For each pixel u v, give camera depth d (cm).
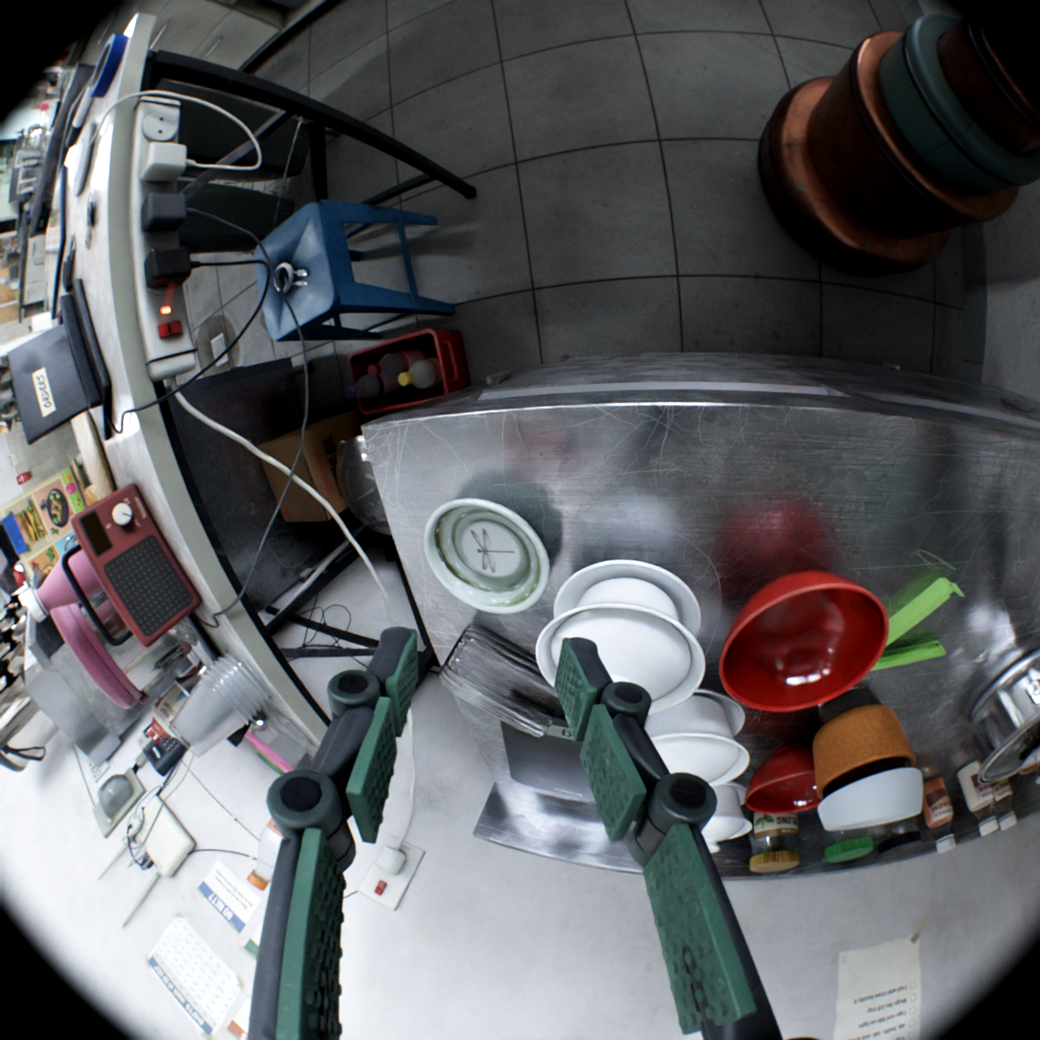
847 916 20.5
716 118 53.8
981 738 16.1
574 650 12.9
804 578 17.1
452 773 56.9
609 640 18.7
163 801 38.3
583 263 85.0
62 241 15.1
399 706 10.1
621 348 93.3
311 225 54.8
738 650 22.5
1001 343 39.8
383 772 7.6
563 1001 21.1
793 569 21.1
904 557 17.8
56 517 106.3
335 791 5.7
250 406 98.4
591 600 21.2
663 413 19.6
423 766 58.3
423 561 30.8
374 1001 19.3
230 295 120.3
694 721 23.6
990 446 12.3
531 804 47.6
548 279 89.6
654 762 7.9
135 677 35.8
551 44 51.2
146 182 13.6
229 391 89.8
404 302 81.0
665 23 39.6
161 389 24.7
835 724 20.9
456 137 73.1
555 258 86.2
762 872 30.3
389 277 100.6
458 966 26.1
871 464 16.5
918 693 21.5
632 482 22.1
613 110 60.2
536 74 58.0
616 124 62.4
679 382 28.9
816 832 32.4
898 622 18.9
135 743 51.4
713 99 50.8
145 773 45.0
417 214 80.4
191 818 39.6
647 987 21.4
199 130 37.1
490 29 50.0
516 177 76.8
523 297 93.9
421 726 66.9
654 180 68.4
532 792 49.5
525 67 57.1
